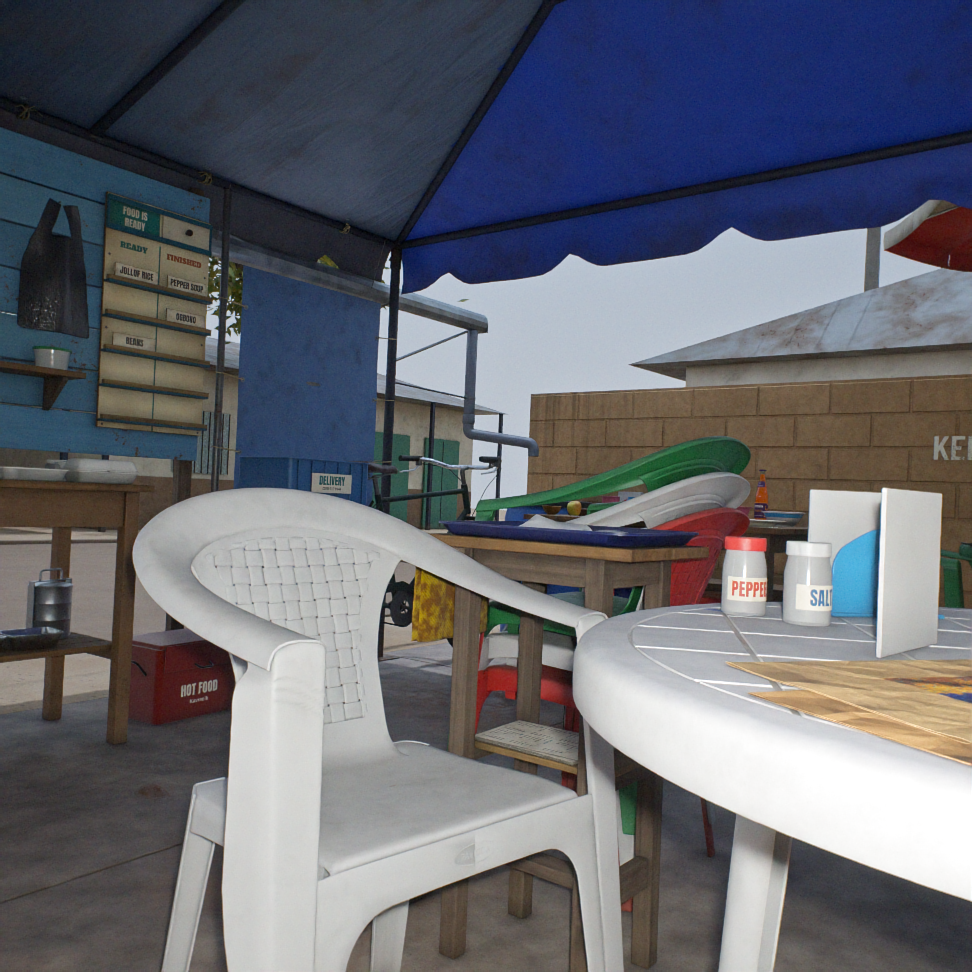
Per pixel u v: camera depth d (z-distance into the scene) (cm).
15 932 162.6
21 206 302.9
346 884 94.1
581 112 330.3
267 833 88.6
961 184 294.3
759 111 303.6
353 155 356.2
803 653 64.2
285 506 140.3
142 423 333.5
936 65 272.3
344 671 137.1
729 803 43.1
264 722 89.7
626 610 192.6
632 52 301.9
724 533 204.6
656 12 286.7
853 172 313.7
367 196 392.3
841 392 436.9
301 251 407.3
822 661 59.6
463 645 159.4
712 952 165.4
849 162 310.2
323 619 137.5
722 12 277.1
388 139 351.5
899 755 38.3
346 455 419.2
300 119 328.6
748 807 42.1
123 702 280.1
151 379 339.9
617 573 147.4
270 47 291.7
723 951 79.4
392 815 108.5
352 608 141.2
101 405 324.7
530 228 396.7
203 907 174.2
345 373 417.8
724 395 473.1
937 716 44.8
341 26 287.9
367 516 149.0
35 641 267.5
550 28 306.8
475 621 160.5
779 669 56.3
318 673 93.3
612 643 64.7
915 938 175.2
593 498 519.3
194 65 296.0
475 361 507.0
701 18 281.6
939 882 35.3
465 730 159.1
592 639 66.4
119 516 278.5
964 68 270.7
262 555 134.1
